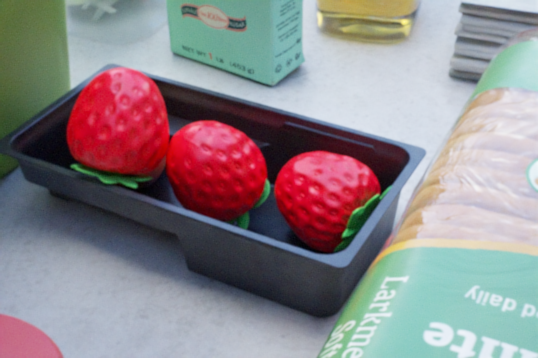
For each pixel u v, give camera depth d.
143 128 0.403
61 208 0.468
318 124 0.450
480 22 0.542
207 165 0.409
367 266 0.423
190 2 0.566
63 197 0.471
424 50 0.608
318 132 0.450
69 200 0.471
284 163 0.470
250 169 0.420
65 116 0.471
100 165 0.405
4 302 0.411
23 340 0.160
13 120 0.478
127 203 0.414
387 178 0.443
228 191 0.415
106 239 0.447
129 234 0.450
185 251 0.416
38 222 0.459
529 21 0.533
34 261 0.434
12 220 0.460
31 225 0.457
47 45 0.483
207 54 0.584
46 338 0.161
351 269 0.395
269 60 0.556
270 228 0.451
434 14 0.654
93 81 0.410
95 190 0.420
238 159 0.416
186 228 0.403
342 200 0.405
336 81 0.575
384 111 0.544
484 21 0.541
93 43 0.622
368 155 0.442
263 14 0.538
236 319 0.400
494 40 0.548
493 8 0.533
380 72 0.584
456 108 0.546
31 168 0.435
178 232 0.409
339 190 0.406
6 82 0.462
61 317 0.403
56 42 0.490
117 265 0.431
